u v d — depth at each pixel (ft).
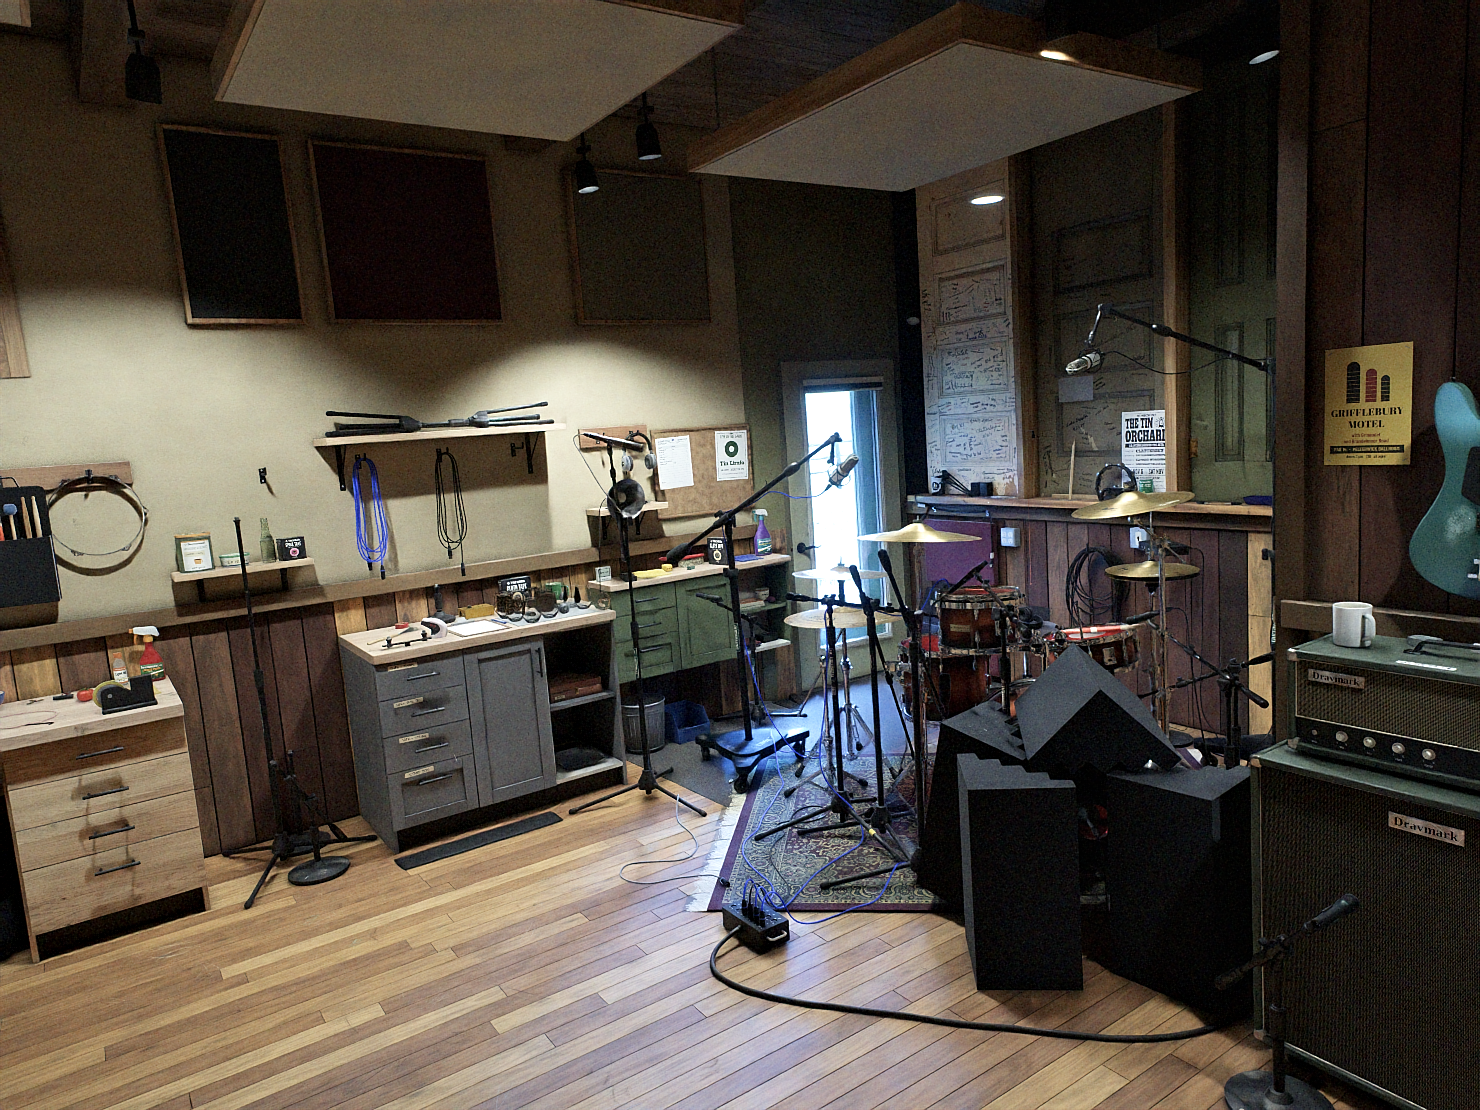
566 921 11.380
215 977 10.776
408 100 10.541
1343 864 7.508
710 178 17.892
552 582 16.671
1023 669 19.173
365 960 10.870
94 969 11.167
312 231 14.213
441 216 15.043
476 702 14.025
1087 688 9.663
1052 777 11.518
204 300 13.354
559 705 14.887
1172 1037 8.586
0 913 11.506
